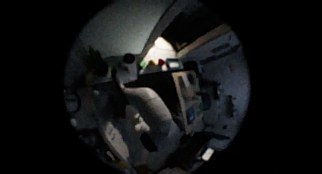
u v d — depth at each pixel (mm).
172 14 275
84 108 291
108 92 970
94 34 205
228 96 1655
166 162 1211
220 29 341
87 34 166
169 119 191
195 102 1059
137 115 735
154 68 830
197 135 1405
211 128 2131
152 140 183
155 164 1046
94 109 342
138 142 1093
